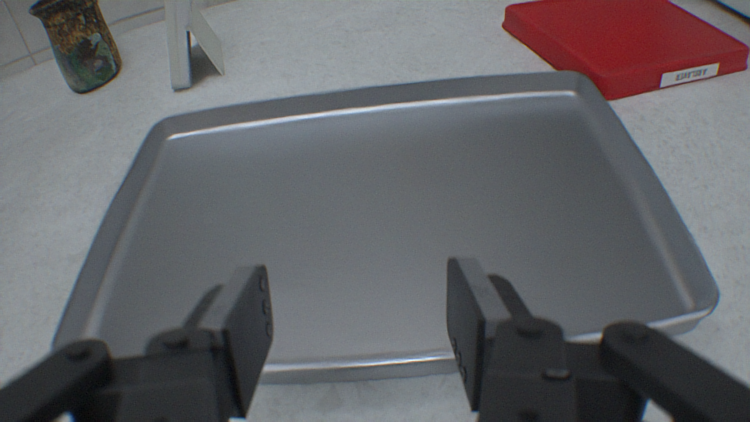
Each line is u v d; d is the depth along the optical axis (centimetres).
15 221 27.3
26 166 32.3
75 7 34.6
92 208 27.0
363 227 22.7
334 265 21.2
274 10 47.2
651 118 27.0
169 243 23.4
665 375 6.1
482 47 35.5
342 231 22.7
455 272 11.1
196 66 39.6
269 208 24.4
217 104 33.8
